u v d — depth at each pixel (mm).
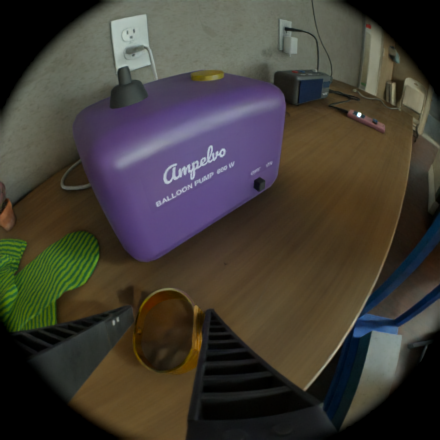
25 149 239
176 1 261
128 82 130
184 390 113
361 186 247
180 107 124
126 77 126
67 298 156
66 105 263
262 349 134
